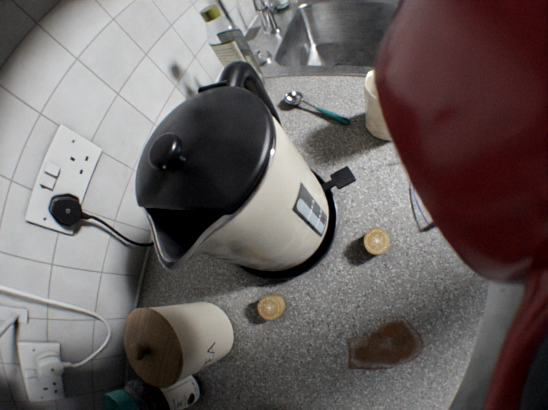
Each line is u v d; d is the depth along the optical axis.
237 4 0.495
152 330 0.193
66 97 0.199
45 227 0.199
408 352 0.209
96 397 0.225
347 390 0.215
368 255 0.275
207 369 0.284
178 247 0.142
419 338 0.211
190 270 0.355
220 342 0.255
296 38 0.573
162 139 0.115
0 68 0.082
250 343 0.282
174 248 0.138
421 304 0.227
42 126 0.175
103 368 0.266
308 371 0.243
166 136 0.114
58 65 0.168
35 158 0.174
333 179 0.285
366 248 0.258
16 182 0.150
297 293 0.289
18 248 0.153
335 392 0.219
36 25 0.104
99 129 0.267
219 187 0.115
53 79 0.169
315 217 0.214
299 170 0.167
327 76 0.402
